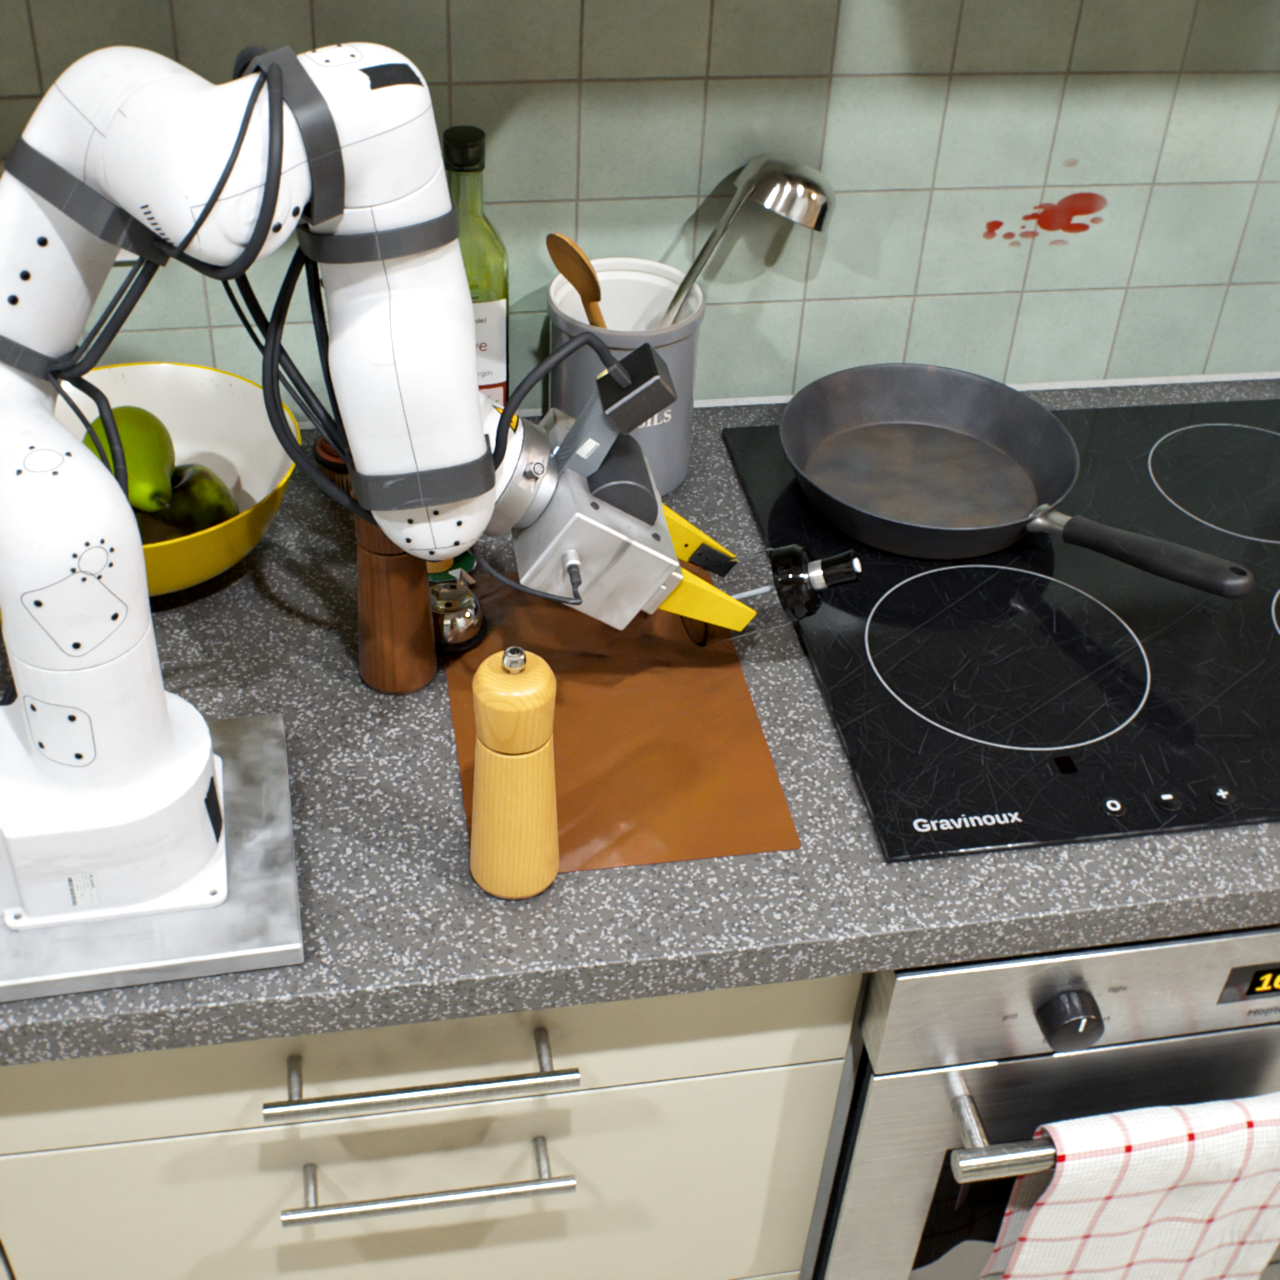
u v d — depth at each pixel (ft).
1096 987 3.672
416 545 3.275
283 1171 3.801
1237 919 3.606
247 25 4.007
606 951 3.345
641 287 4.513
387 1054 3.594
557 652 4.039
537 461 3.401
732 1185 4.168
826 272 4.723
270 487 4.275
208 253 2.729
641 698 3.926
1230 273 4.961
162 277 4.380
